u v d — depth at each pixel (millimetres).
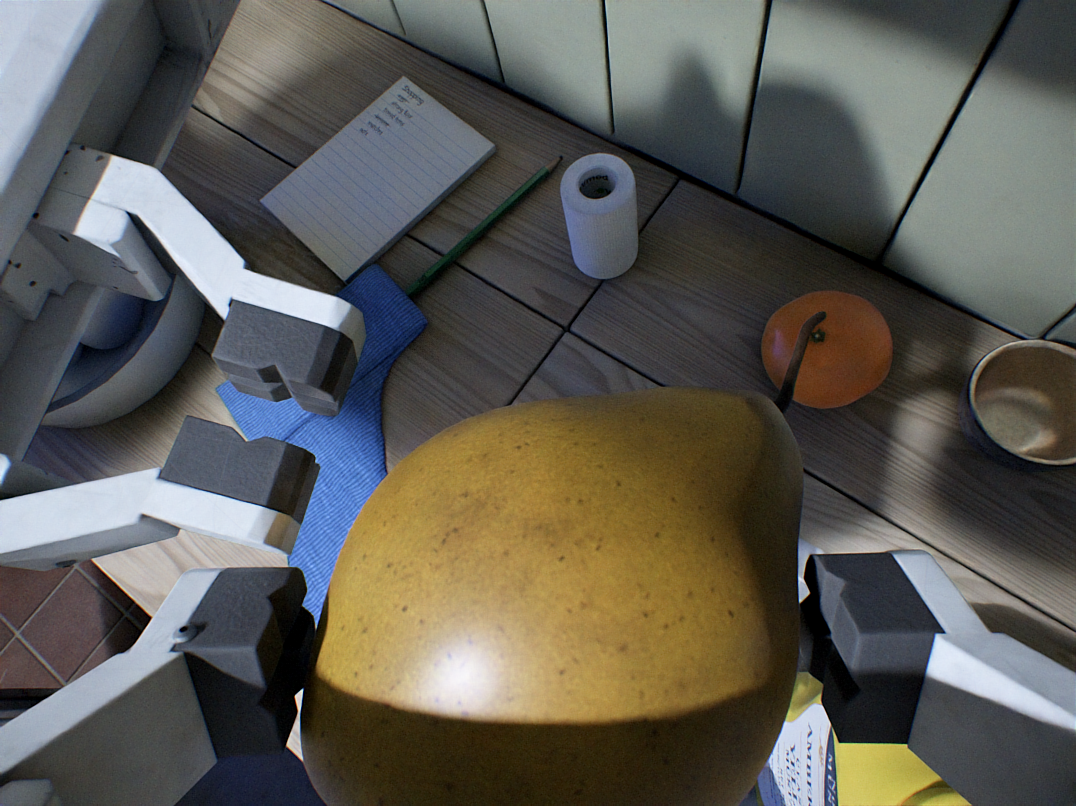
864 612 88
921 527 417
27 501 98
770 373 435
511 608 80
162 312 476
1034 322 430
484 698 79
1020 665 79
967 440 429
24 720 77
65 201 109
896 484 427
